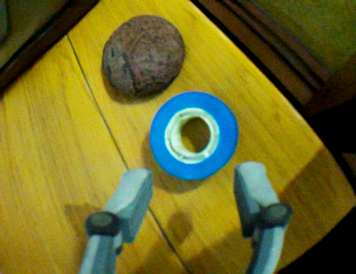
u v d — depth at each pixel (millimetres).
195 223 111
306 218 68
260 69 888
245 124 132
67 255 133
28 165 209
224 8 988
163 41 179
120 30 207
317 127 221
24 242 157
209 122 134
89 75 226
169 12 211
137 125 175
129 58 185
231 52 162
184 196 127
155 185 142
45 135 218
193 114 139
